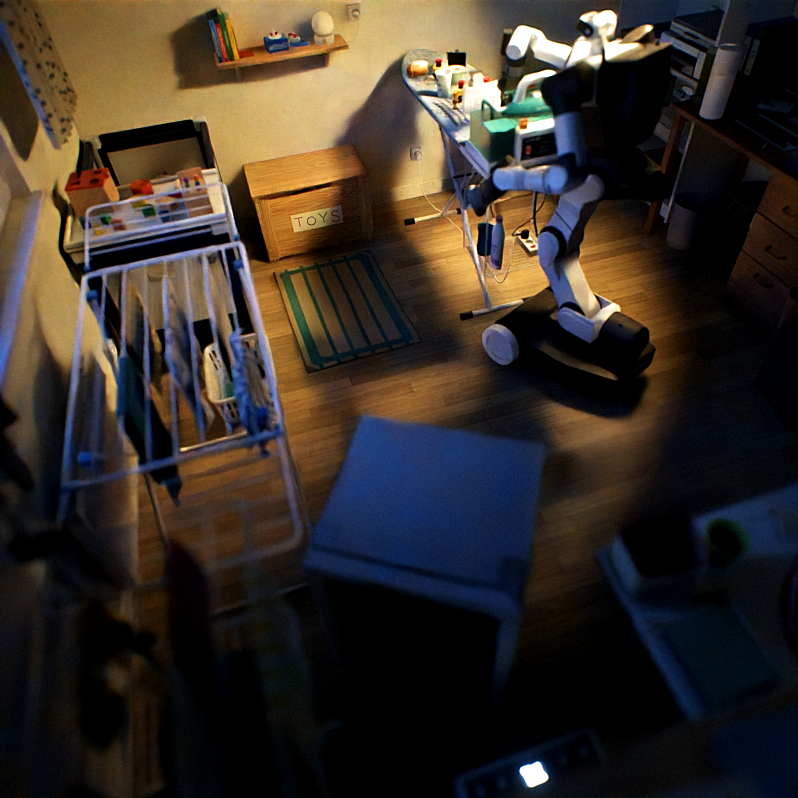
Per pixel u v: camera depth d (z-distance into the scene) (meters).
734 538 1.353
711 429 2.602
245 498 2.485
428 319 3.204
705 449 2.532
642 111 2.012
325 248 3.718
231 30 2.967
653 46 1.973
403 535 1.358
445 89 2.888
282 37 3.080
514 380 2.864
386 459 1.507
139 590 1.180
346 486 1.457
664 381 2.808
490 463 1.481
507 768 1.325
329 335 3.151
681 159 3.687
